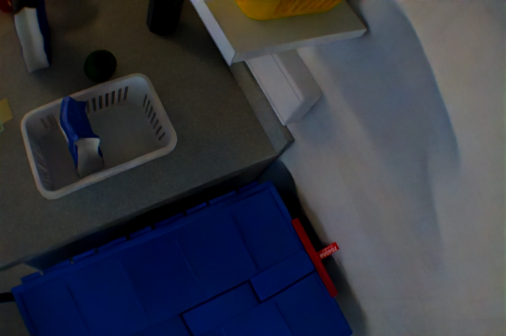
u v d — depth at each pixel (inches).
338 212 28.37
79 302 23.01
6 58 26.83
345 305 32.16
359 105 22.41
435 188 19.32
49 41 28.83
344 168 25.92
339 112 24.27
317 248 33.03
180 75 31.61
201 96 31.46
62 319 22.08
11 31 27.85
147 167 27.75
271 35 16.31
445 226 19.44
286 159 32.25
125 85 27.08
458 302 19.85
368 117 22.12
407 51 17.69
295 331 27.03
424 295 22.61
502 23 12.08
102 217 25.32
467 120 16.00
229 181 32.37
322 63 23.86
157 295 25.05
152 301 24.77
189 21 34.18
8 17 28.23
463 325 19.78
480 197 16.66
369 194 24.54
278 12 16.02
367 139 22.90
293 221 30.14
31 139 23.35
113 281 24.41
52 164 25.31
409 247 22.68
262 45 15.90
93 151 23.65
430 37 16.06
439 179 18.87
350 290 30.60
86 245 28.39
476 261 17.89
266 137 31.92
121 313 23.73
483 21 12.96
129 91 27.90
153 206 27.45
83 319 22.64
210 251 27.46
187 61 32.37
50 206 24.26
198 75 32.16
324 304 28.55
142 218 29.32
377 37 19.06
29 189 24.10
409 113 19.21
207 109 31.17
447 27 14.91
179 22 33.78
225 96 32.19
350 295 30.87
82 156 23.52
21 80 26.71
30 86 26.83
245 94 32.56
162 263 26.02
